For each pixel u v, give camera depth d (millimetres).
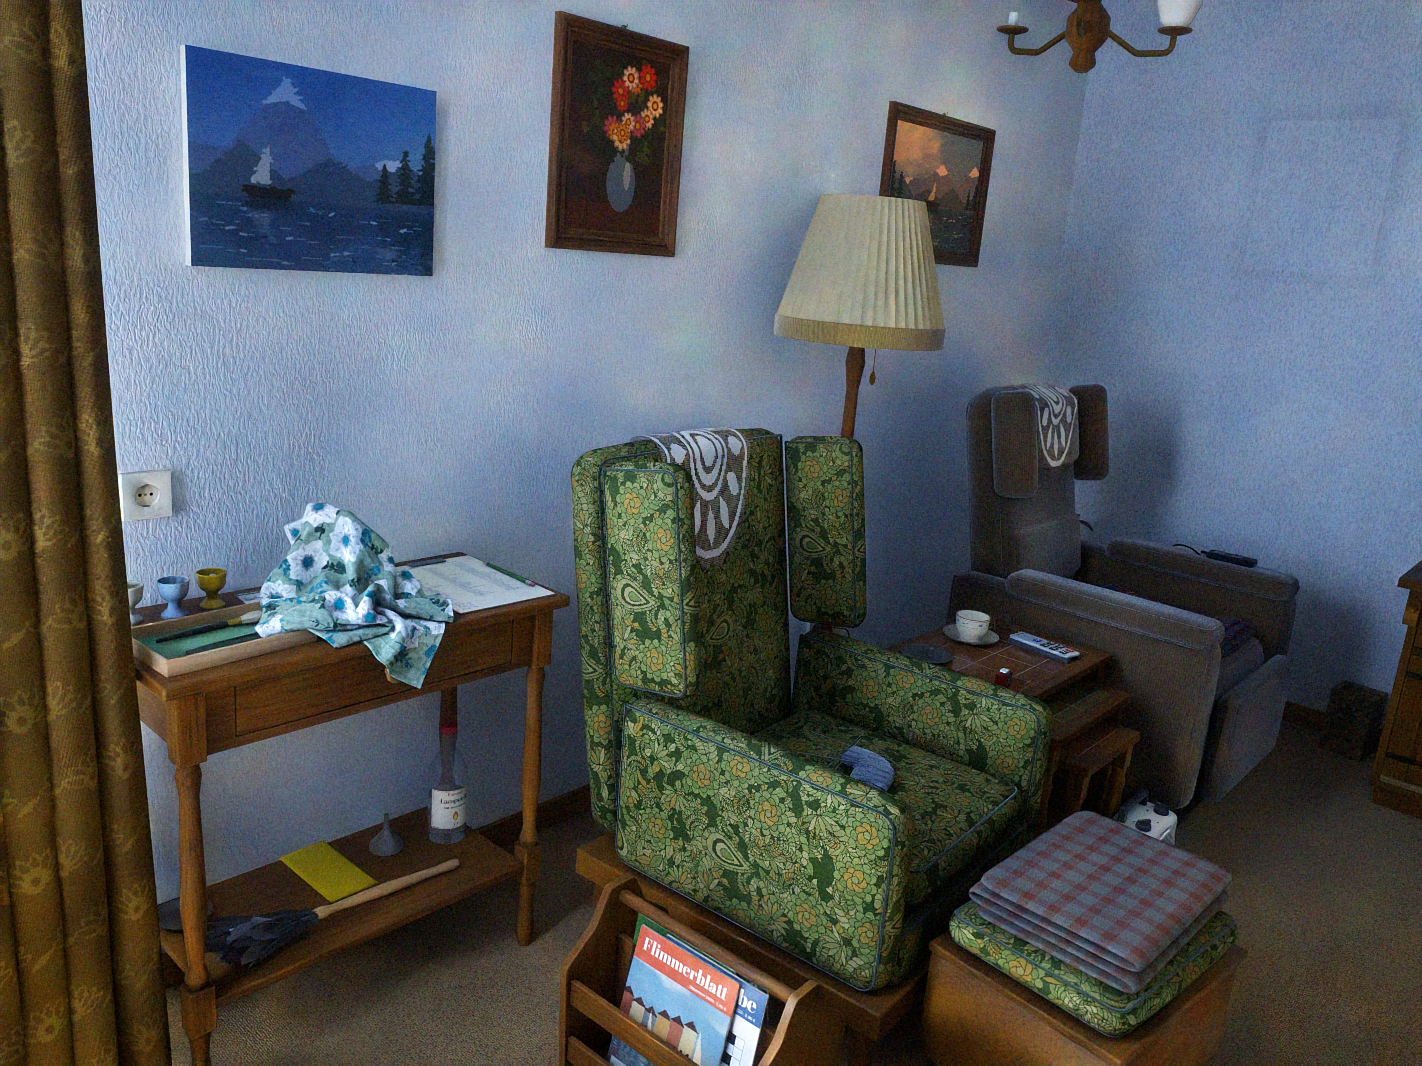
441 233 2115
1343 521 3558
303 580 1830
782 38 2707
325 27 1859
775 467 2487
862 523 2412
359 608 1739
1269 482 3697
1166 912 1712
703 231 2650
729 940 1959
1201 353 3796
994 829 2046
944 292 3533
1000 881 1762
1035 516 3182
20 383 1348
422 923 2272
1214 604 3212
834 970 1824
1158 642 2672
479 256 2191
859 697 2427
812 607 2490
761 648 2470
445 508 2264
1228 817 3018
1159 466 3943
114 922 1624
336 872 2077
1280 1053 2086
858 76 2962
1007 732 2216
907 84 3136
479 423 2281
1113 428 4040
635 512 1972
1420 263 3326
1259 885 2680
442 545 2279
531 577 2482
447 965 2148
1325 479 3579
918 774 2162
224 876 2070
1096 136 3949
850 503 2397
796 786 1821
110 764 1550
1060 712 2484
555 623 2570
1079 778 2383
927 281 2649
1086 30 2232
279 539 2004
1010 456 2999
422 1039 1945
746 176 2720
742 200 2728
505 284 2253
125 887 1604
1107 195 3948
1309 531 3631
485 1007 2040
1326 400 3548
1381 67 3330
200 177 1743
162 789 1941
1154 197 3837
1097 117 3937
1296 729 3677
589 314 2439
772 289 2890
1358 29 3358
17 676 1401
